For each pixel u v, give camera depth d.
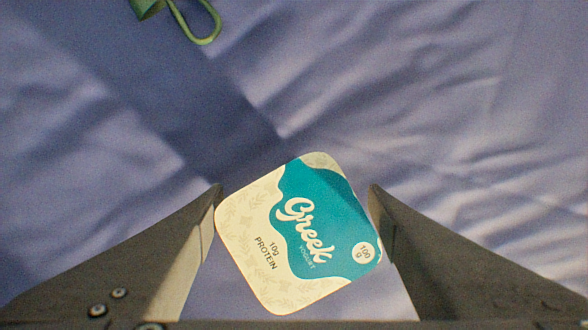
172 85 0.232
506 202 0.243
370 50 0.233
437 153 0.239
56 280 0.118
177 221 0.162
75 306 0.106
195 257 0.156
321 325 0.089
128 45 0.230
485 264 0.127
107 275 0.121
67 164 0.235
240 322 0.090
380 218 0.185
